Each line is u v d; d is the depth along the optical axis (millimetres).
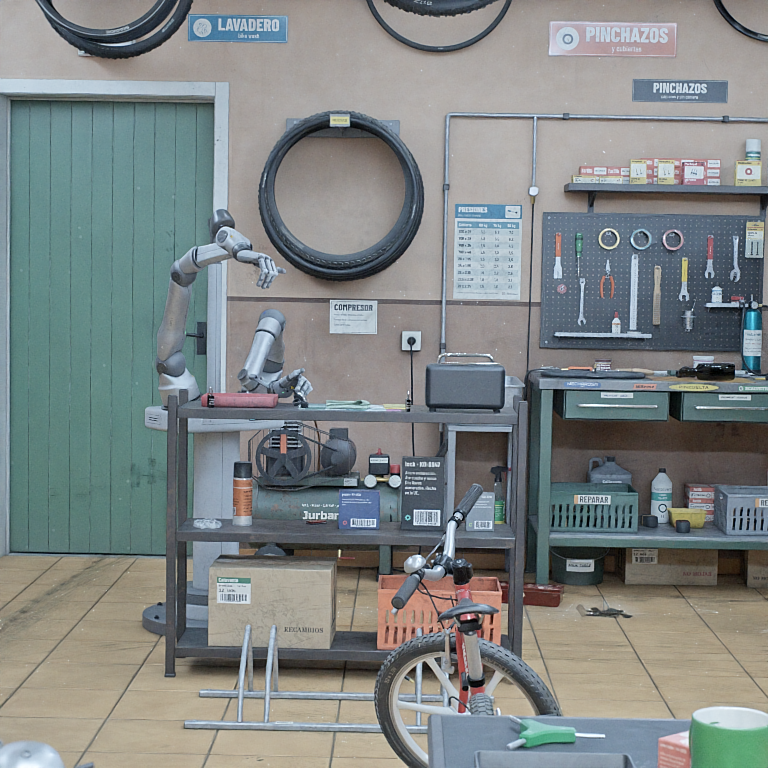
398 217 7486
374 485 7168
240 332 7529
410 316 7515
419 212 7287
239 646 5519
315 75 7449
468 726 1938
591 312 7486
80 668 5604
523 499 5451
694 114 7440
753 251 7432
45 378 7712
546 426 6911
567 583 7249
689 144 7450
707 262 7466
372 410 5488
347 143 7467
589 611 6668
